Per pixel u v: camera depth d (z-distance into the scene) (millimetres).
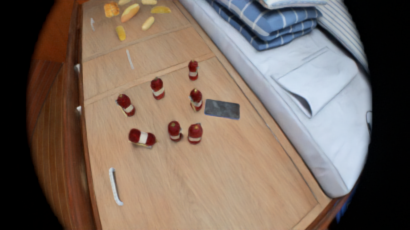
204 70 761
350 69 583
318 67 613
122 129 590
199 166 530
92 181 489
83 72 737
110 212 445
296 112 519
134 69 752
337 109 516
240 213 460
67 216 774
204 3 871
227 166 533
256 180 511
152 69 754
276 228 436
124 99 547
